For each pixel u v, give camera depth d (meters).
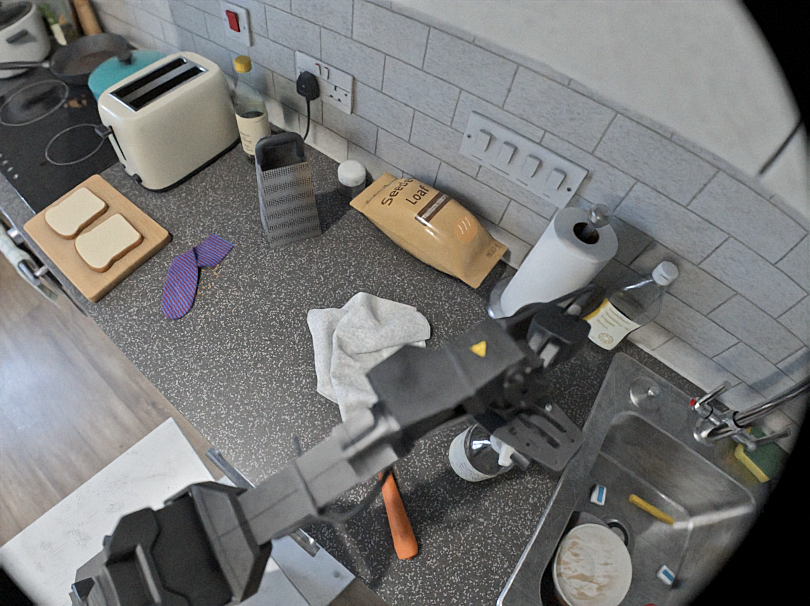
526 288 0.657
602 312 0.659
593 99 0.514
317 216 0.787
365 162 0.900
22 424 1.400
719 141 0.193
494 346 0.294
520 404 0.323
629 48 0.195
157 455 0.653
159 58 0.970
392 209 0.748
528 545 0.547
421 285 0.781
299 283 0.767
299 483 0.301
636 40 0.190
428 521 0.563
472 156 0.696
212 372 0.664
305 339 0.706
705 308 0.594
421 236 0.731
